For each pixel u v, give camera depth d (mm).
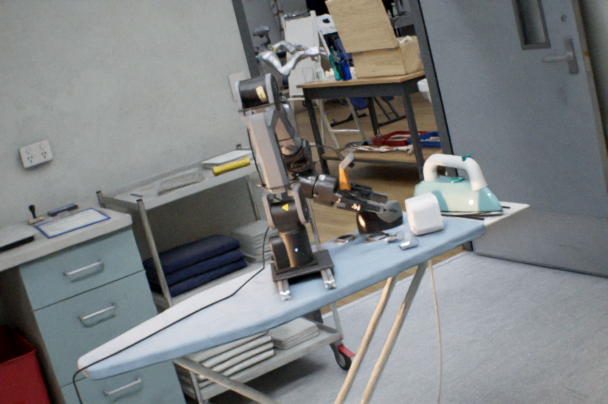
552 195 4003
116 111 3621
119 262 3074
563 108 3771
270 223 2035
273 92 1955
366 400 2146
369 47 6184
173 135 3758
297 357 3510
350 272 2020
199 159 3828
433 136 6770
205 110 3824
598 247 3855
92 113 3570
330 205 2196
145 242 3731
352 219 5908
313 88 6959
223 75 3853
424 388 3295
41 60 3441
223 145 3880
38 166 3472
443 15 4221
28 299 2926
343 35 6361
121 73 3618
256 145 1974
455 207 2297
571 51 3615
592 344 3283
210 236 3623
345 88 6591
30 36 3409
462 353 3510
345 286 1950
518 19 3814
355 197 2168
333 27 9708
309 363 3780
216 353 3435
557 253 4093
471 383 3238
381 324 4017
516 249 4332
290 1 15421
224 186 3898
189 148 3800
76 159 3551
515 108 4024
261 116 1947
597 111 3648
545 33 3708
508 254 4395
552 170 3952
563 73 3703
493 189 4337
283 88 14238
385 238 2209
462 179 2306
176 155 3773
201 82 3804
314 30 7231
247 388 2011
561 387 3026
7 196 3416
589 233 3876
